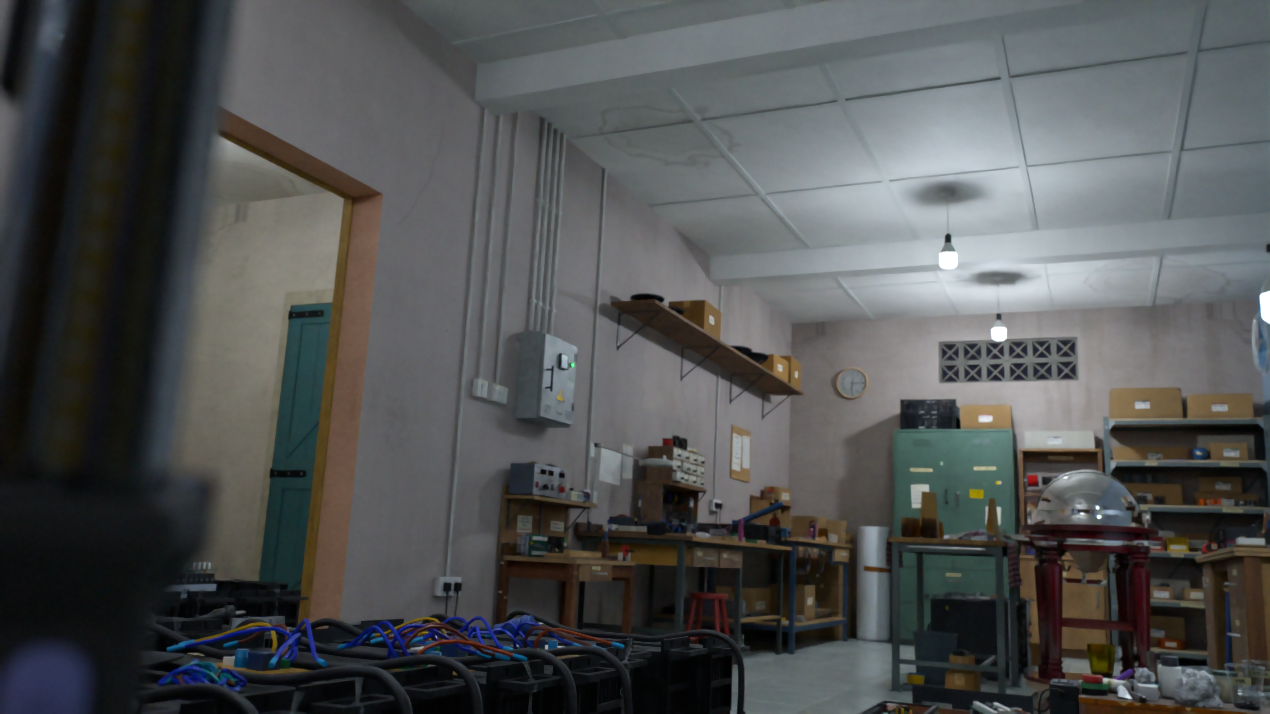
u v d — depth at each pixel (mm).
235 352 6875
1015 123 5727
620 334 6863
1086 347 9520
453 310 5082
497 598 5306
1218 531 5600
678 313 7156
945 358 10078
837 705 4949
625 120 5965
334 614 4261
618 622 6670
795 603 8373
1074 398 9475
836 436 10325
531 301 5759
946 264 6706
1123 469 9173
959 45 4926
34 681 160
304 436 6405
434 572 4857
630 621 5748
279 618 1999
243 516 6559
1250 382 8913
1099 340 9486
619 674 1515
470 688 1268
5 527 154
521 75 5228
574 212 6316
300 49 4157
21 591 158
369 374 4476
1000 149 6105
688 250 8081
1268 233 6855
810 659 7310
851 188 6854
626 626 5728
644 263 7276
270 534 6360
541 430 5841
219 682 1120
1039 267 8389
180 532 170
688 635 2051
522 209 5738
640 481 6948
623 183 6974
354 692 1132
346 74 4411
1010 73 5175
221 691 936
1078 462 9325
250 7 3915
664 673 1892
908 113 5687
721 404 8656
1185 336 9196
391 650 1371
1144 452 9014
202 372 6965
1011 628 6265
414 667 1374
